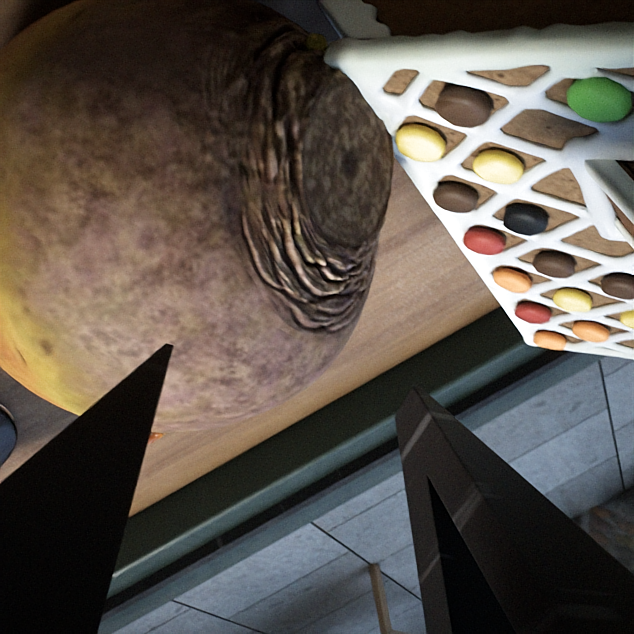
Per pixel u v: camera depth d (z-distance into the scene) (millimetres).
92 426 119
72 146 166
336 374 430
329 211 192
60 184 166
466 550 144
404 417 162
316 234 187
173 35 178
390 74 190
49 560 93
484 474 136
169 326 173
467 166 221
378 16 213
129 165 165
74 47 176
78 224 166
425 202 355
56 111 169
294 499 454
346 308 210
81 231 166
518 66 171
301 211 182
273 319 184
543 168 206
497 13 195
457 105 187
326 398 444
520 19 191
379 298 394
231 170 173
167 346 148
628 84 167
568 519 130
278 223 179
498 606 139
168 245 168
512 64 171
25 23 230
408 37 182
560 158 199
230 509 442
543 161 206
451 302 422
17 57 182
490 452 143
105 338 174
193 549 459
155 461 425
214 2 192
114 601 461
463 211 236
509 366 443
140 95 169
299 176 180
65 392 190
